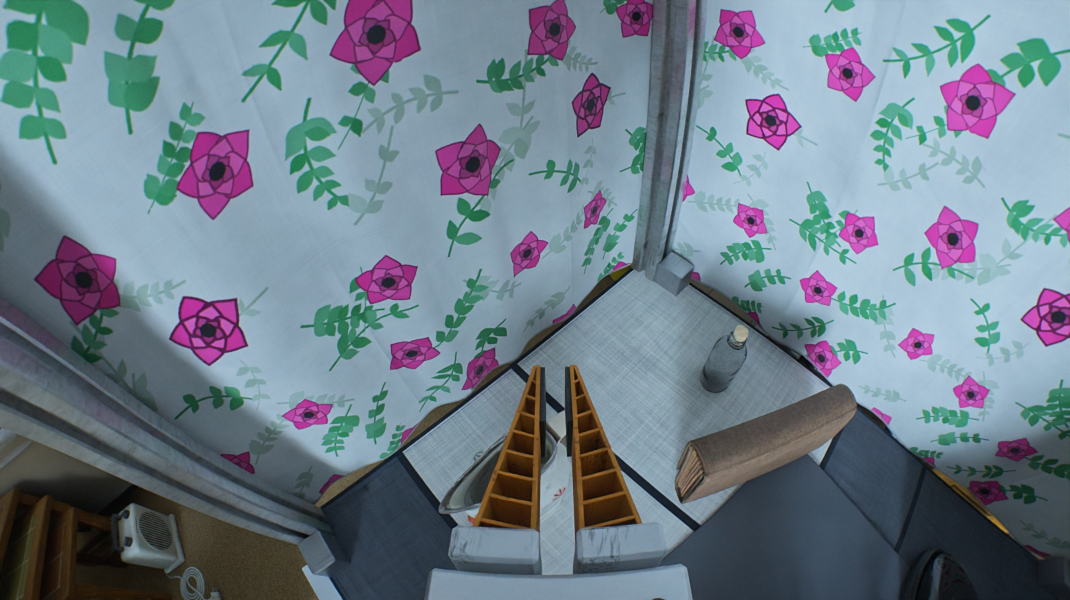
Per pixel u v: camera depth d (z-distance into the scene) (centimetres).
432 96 22.3
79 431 10.0
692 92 34.4
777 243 39.5
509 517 11.8
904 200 23.4
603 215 46.1
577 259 45.6
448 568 31.6
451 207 29.1
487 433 41.5
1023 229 13.8
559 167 34.1
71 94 6.7
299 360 25.1
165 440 16.4
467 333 39.3
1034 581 15.3
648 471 37.4
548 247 40.5
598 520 11.8
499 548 9.2
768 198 37.6
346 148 20.0
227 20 11.0
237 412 23.7
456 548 9.2
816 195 31.9
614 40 30.4
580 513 10.6
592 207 42.8
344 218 23.3
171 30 9.0
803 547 28.3
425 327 33.6
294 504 29.9
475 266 34.4
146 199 11.9
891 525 26.6
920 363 28.0
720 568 29.0
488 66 24.0
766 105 30.9
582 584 7.8
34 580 30.7
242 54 12.8
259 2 11.5
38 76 5.5
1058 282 12.6
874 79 20.0
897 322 28.9
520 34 23.6
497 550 9.2
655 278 53.4
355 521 34.6
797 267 38.1
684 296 52.1
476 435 41.4
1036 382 15.5
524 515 11.4
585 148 36.1
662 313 50.5
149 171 11.3
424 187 26.4
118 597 46.7
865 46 19.0
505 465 13.0
